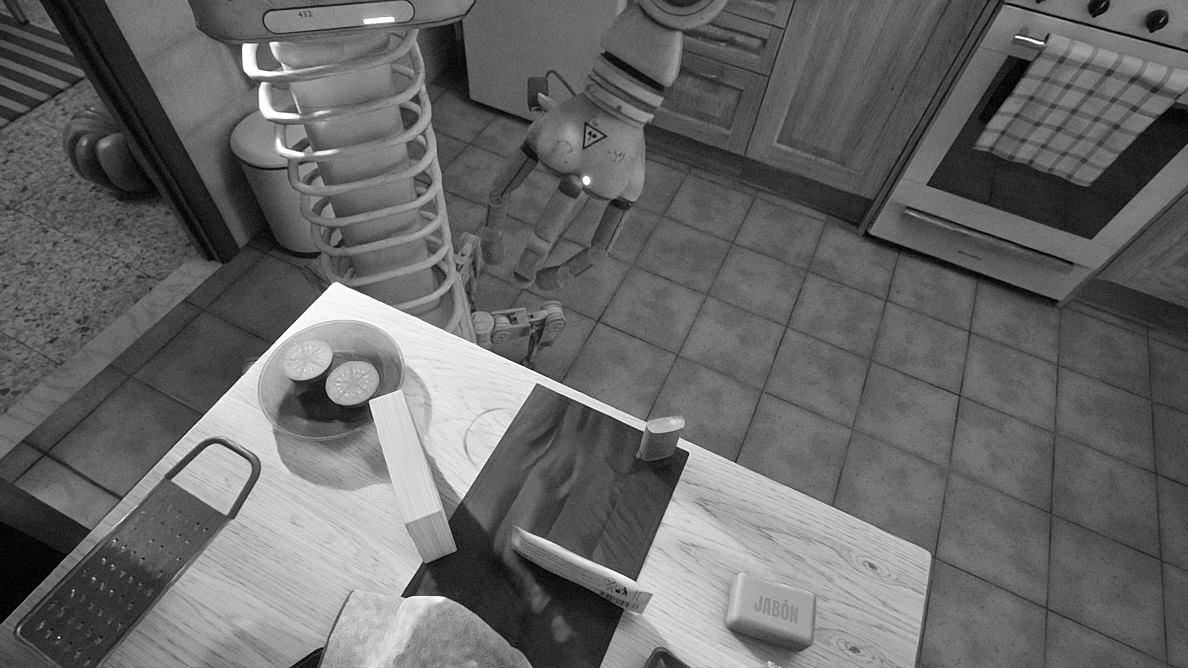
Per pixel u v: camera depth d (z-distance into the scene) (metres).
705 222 2.122
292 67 0.966
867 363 1.821
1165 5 1.338
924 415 1.730
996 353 1.868
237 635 0.652
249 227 1.942
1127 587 1.486
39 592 0.665
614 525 0.739
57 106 2.286
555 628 0.670
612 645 0.666
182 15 1.496
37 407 1.599
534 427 0.807
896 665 0.669
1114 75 1.400
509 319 1.563
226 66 1.654
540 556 0.669
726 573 0.715
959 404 1.758
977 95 1.617
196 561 0.691
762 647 0.672
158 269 1.878
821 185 2.121
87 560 0.630
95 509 1.460
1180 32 1.359
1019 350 1.881
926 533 1.536
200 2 0.665
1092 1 1.374
